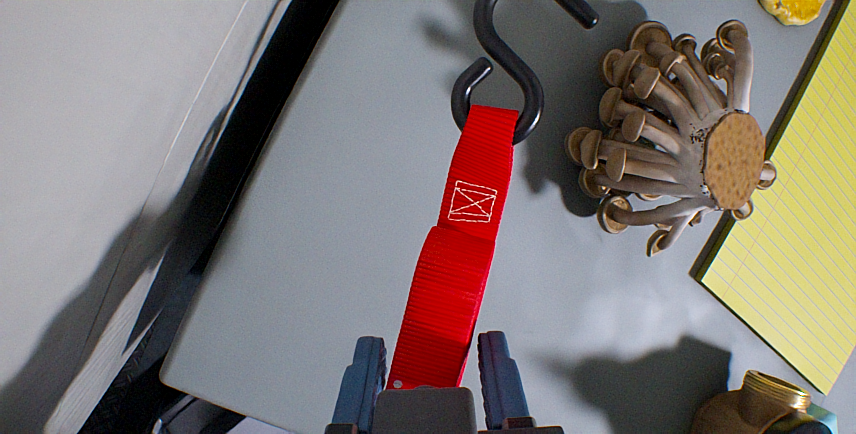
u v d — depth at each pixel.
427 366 0.189
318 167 0.280
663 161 0.250
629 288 0.339
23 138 0.065
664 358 0.355
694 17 0.327
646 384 0.354
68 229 0.101
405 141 0.290
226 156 0.380
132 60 0.093
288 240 0.281
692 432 0.369
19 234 0.077
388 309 0.299
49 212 0.086
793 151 0.355
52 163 0.079
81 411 0.220
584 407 0.343
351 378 0.182
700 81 0.261
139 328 0.321
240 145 0.461
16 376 0.105
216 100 0.213
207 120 0.215
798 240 0.367
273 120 0.897
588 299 0.332
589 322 0.334
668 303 0.350
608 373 0.344
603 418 0.348
